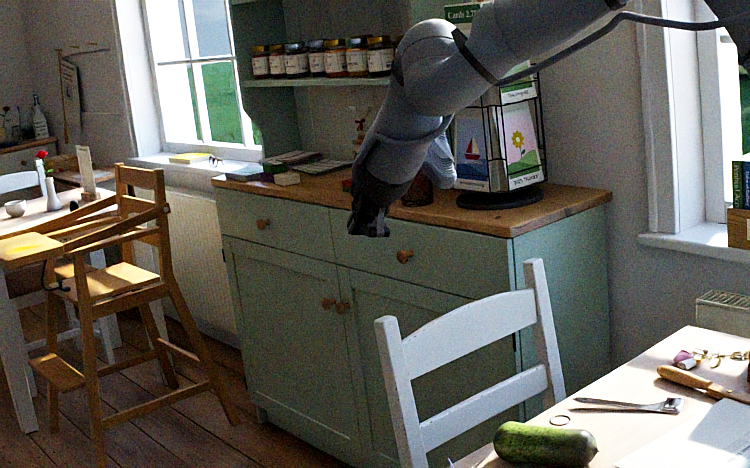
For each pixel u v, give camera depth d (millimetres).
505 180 2044
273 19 2943
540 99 2035
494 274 1949
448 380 2183
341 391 2597
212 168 3596
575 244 2037
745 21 801
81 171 3579
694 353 1447
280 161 2700
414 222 2132
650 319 2084
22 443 3124
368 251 2302
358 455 2598
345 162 2790
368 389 2479
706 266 1920
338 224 2379
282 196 2572
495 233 1917
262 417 3112
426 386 2261
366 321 2403
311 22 2851
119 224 2814
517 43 869
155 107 4223
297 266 2601
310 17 2849
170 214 3828
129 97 4136
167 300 4093
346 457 2756
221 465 2841
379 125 1014
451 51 915
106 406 3394
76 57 4648
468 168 2069
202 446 2987
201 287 3753
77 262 2760
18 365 3144
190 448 2980
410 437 1389
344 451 2659
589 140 2103
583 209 2021
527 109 2059
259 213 2700
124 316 4478
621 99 1997
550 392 1590
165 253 2953
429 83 899
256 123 2955
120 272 3085
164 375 3519
